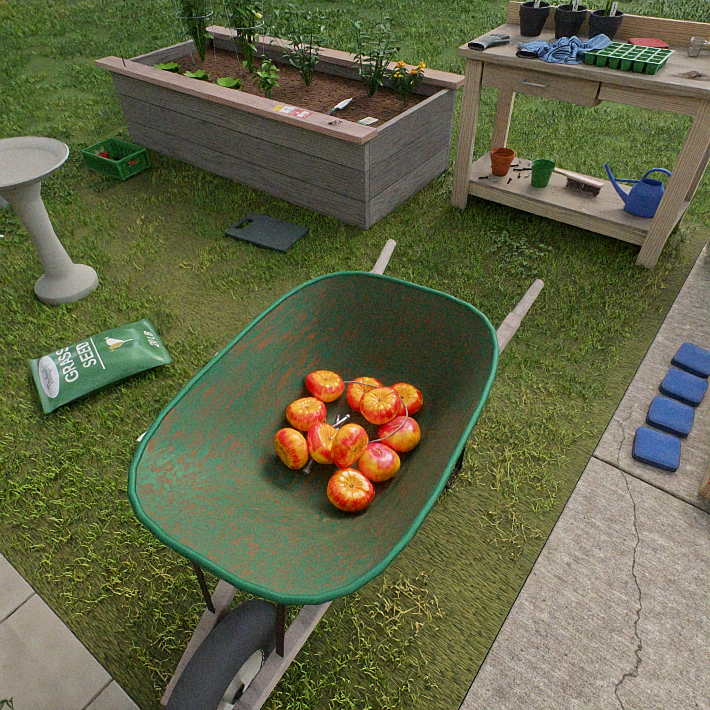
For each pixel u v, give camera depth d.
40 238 2.578
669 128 4.056
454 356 1.587
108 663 1.543
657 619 1.592
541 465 1.978
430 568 1.714
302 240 3.105
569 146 3.879
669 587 1.657
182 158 3.863
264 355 1.532
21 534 1.817
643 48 2.484
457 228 3.160
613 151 3.795
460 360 1.562
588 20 2.792
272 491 1.384
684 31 2.588
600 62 2.442
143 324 2.513
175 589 1.686
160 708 1.461
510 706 1.444
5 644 1.589
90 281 2.788
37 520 1.870
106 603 1.662
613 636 1.562
